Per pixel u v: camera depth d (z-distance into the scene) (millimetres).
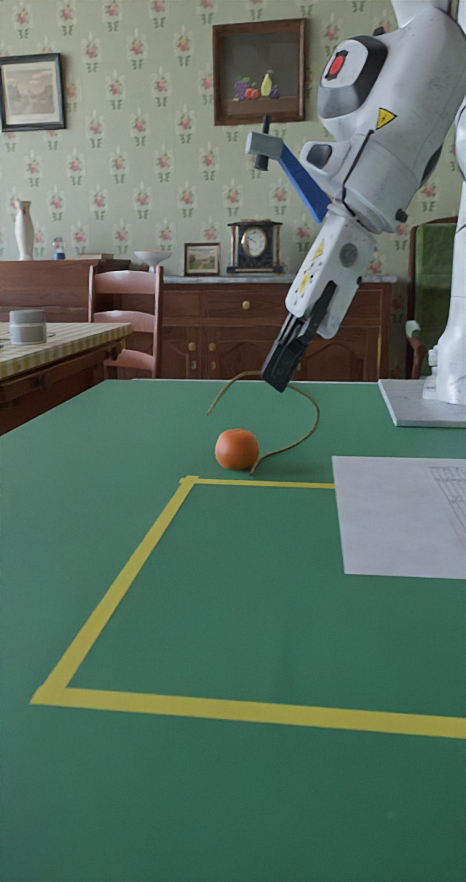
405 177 628
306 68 3113
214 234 3356
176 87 3234
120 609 429
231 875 242
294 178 644
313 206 654
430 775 288
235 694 344
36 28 3290
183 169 3313
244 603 435
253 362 3000
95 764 296
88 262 3083
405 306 3269
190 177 3316
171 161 3315
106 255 3227
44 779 288
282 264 3329
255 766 294
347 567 484
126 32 3219
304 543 527
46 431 889
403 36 634
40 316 1407
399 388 1105
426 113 612
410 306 3052
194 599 441
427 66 605
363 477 685
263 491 647
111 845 255
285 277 2877
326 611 424
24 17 3289
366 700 338
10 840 257
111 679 357
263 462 741
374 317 2862
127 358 2367
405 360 3326
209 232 3358
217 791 281
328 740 310
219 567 487
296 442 779
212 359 3029
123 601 439
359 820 266
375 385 1191
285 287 2901
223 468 721
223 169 3279
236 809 271
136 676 359
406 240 3201
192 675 360
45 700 340
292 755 301
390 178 624
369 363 2908
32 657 377
